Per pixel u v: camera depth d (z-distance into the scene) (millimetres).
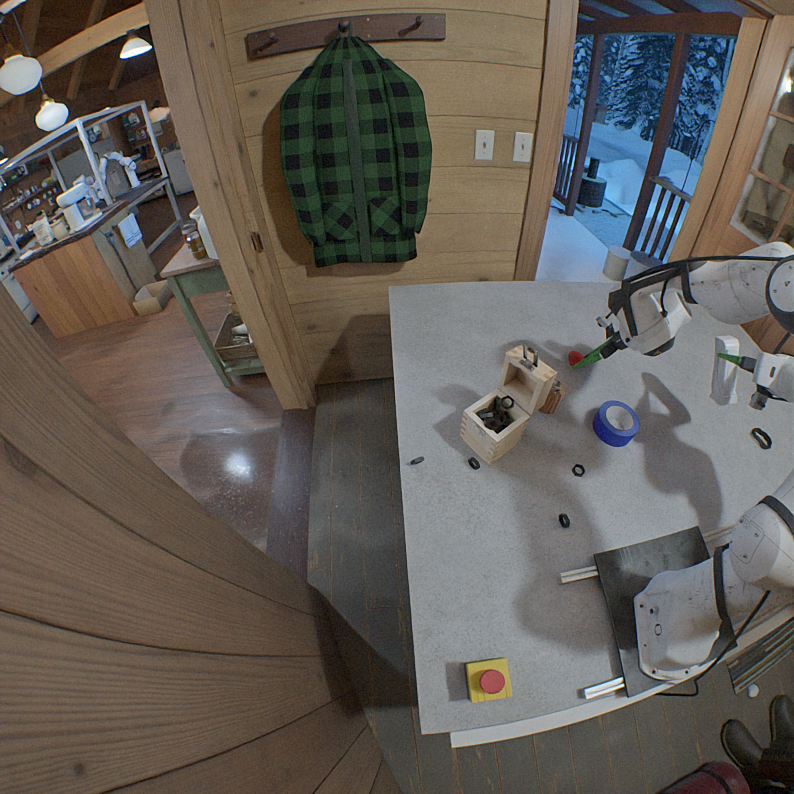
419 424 854
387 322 1663
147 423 1805
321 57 720
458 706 468
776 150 883
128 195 2913
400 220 1168
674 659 405
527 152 1067
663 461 752
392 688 1014
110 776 118
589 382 927
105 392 1994
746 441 765
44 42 1720
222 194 951
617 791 662
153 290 2714
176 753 197
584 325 1092
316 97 805
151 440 1725
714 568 378
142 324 2495
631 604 531
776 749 490
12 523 159
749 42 593
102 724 146
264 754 328
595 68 2245
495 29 721
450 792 752
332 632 1128
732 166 966
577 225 3431
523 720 444
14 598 133
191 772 194
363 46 707
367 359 1839
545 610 568
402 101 830
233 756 269
